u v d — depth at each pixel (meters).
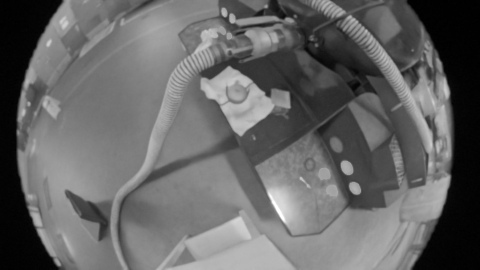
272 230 1.175
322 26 0.375
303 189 0.903
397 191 0.445
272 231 1.172
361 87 0.665
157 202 1.182
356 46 0.396
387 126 0.511
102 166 1.209
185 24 1.920
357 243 1.085
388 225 1.113
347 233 1.146
